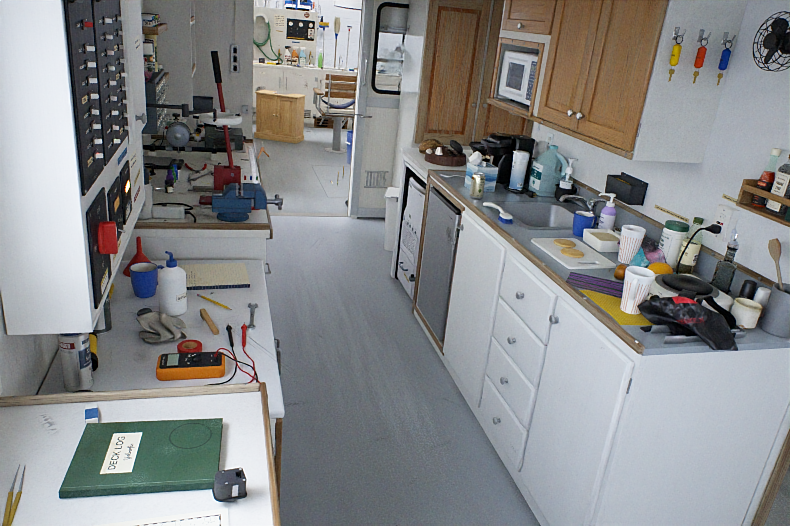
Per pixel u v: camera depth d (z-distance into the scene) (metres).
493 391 2.655
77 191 1.190
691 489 2.009
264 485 1.090
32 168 1.156
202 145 3.574
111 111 1.495
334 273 4.318
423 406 2.939
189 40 3.550
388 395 2.997
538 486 2.275
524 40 3.026
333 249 4.746
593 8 2.437
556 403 2.148
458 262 3.046
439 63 4.639
